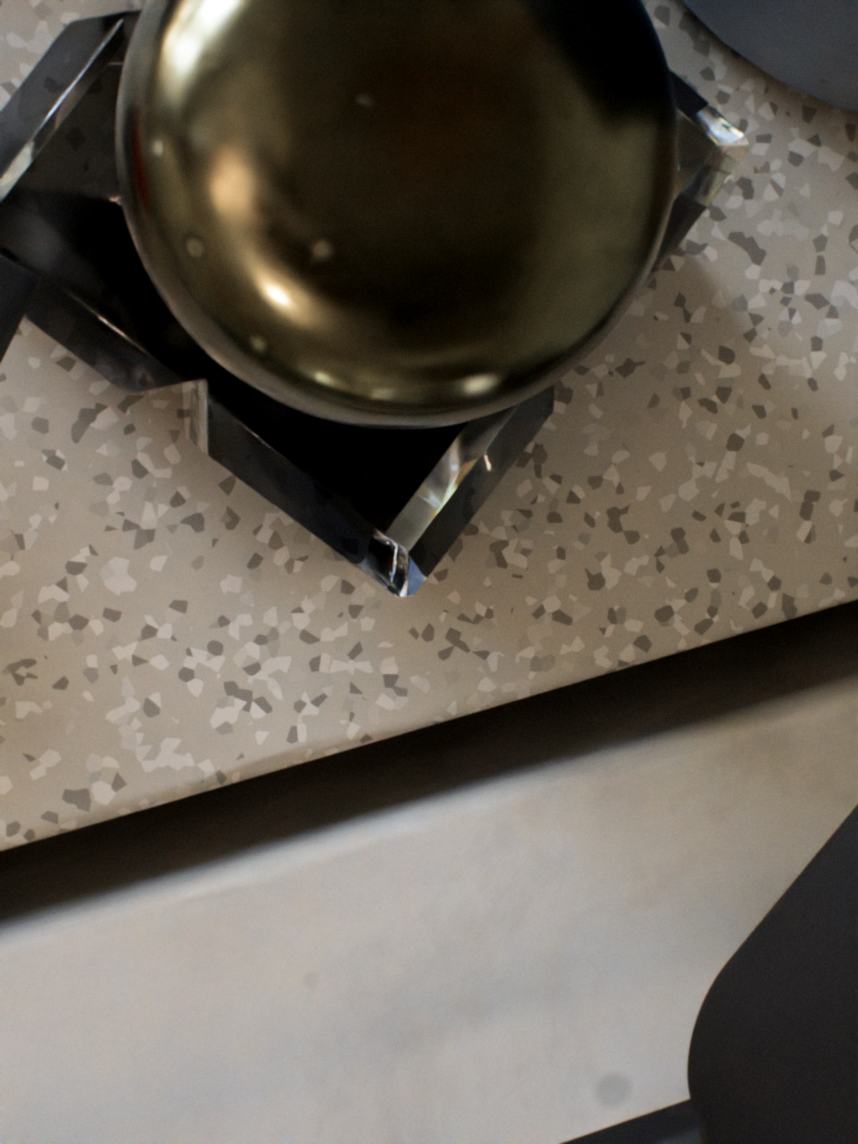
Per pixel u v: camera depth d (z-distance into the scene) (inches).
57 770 9.27
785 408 9.87
